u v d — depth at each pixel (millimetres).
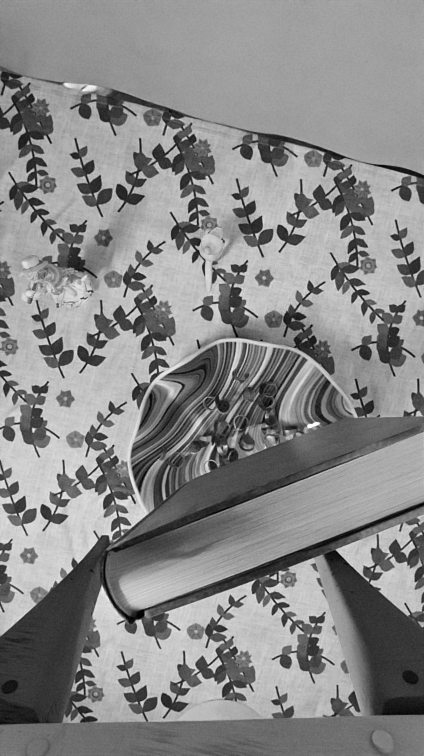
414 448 205
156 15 446
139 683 636
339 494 207
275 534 208
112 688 636
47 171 610
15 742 121
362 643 156
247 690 639
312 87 501
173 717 639
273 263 619
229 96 546
